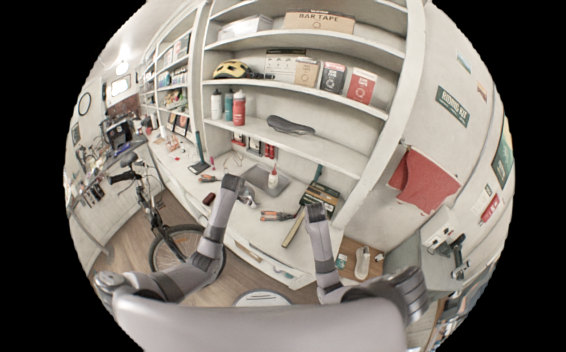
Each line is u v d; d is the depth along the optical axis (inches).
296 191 37.78
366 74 13.86
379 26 11.42
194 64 25.13
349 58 19.50
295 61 24.48
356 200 23.91
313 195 35.03
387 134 15.94
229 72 23.68
